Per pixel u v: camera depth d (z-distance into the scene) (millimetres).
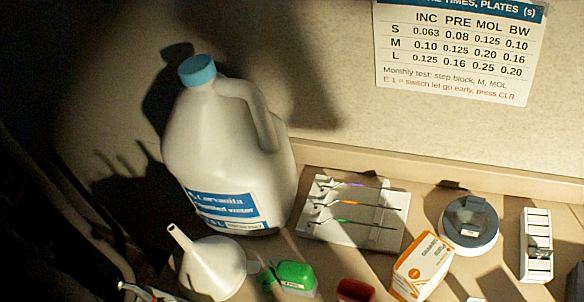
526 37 350
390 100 496
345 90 511
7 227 722
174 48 561
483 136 479
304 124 591
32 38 681
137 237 1482
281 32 474
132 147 864
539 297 401
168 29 535
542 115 414
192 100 432
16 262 1444
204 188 480
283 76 531
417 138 528
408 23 400
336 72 493
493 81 410
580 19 304
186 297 504
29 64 770
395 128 530
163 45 564
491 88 418
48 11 593
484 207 494
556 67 359
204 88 431
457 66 416
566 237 446
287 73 524
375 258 501
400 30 411
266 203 503
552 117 409
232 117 474
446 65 421
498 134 466
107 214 1416
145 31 553
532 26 338
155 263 1530
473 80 421
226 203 495
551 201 494
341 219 519
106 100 750
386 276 479
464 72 418
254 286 503
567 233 450
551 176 470
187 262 482
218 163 463
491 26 361
